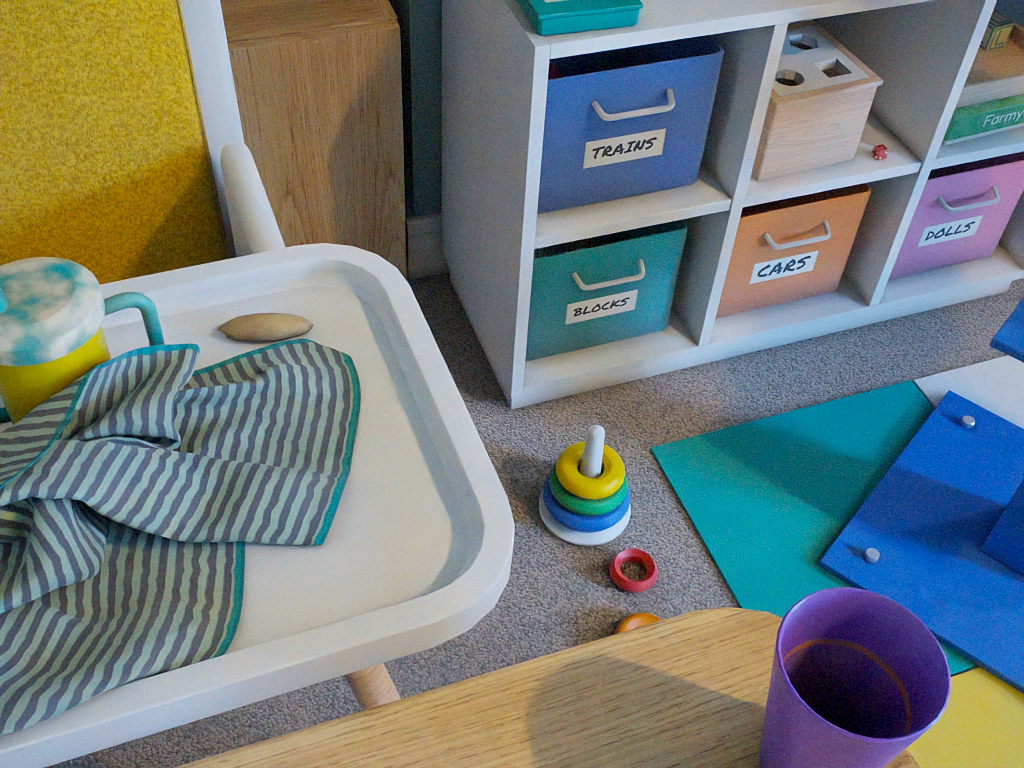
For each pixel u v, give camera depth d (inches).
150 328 25.17
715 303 64.05
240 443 25.20
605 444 64.29
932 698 18.42
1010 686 54.49
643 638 22.89
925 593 57.41
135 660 20.56
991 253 72.95
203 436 25.24
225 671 20.73
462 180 63.51
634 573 58.30
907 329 72.06
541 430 64.81
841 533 59.81
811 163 60.35
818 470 63.38
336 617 22.42
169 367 24.95
